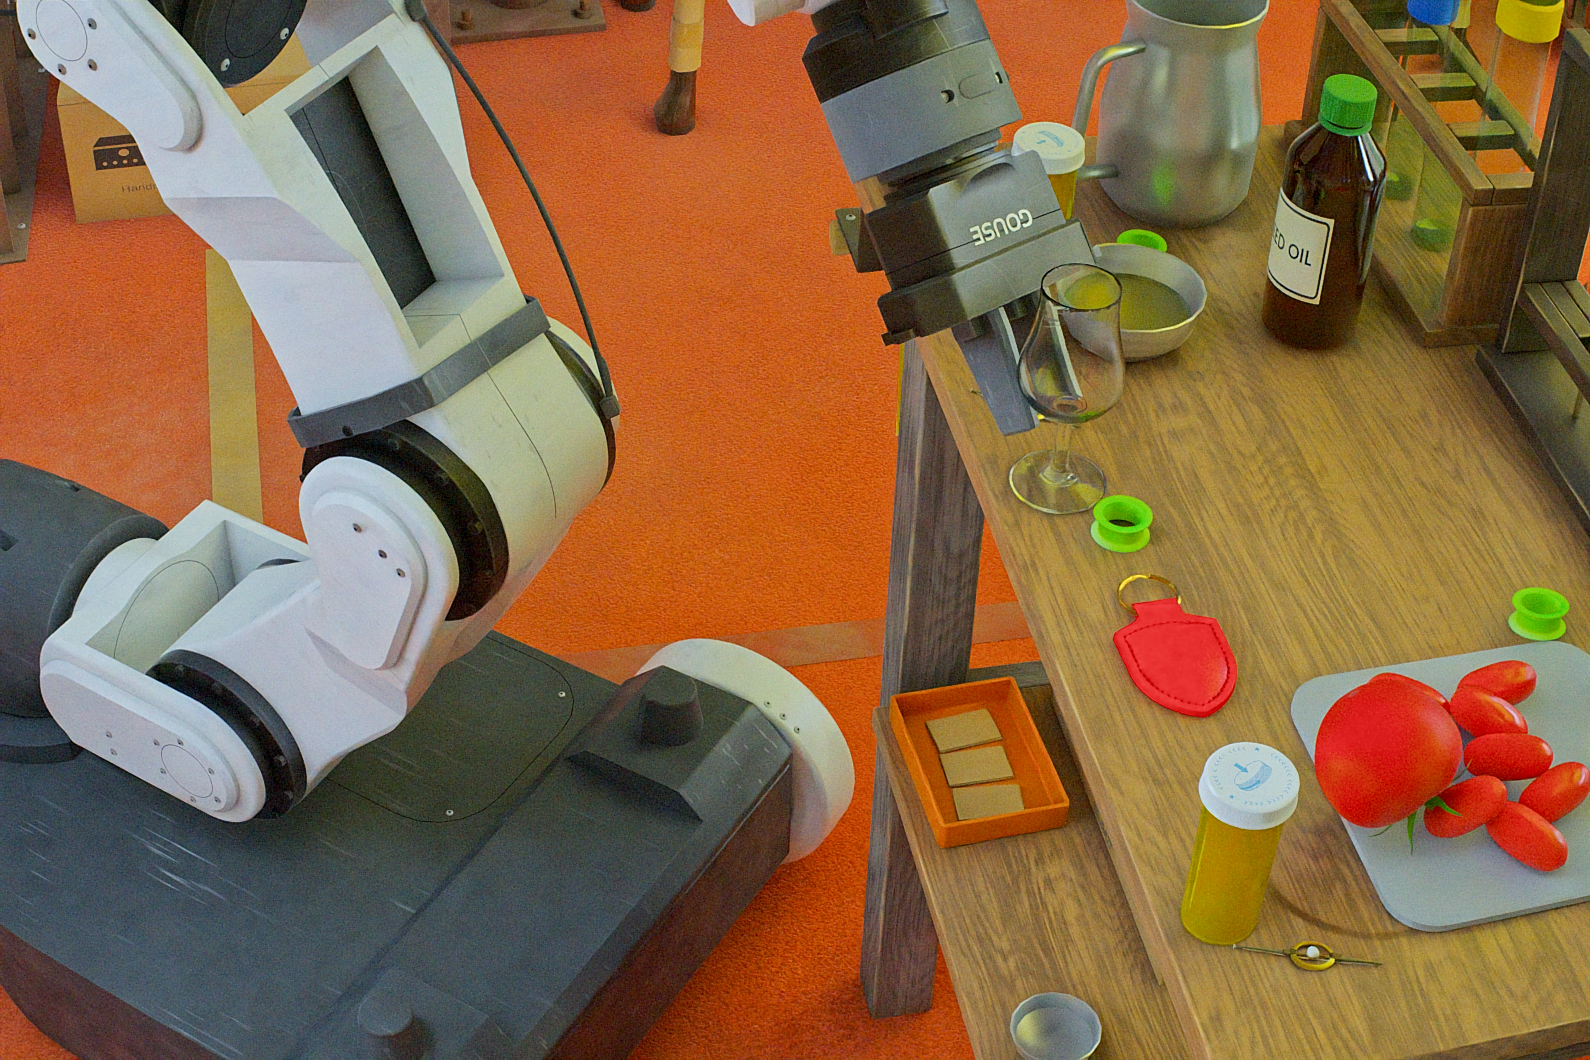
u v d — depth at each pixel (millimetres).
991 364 1131
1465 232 1212
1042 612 1098
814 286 2562
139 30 1228
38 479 1750
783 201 2687
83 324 2493
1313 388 1231
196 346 2465
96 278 2557
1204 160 1298
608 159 2747
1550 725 1040
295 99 1270
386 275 1375
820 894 1926
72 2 1230
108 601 1674
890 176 1117
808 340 2489
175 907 1678
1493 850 983
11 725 1781
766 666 1841
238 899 1686
